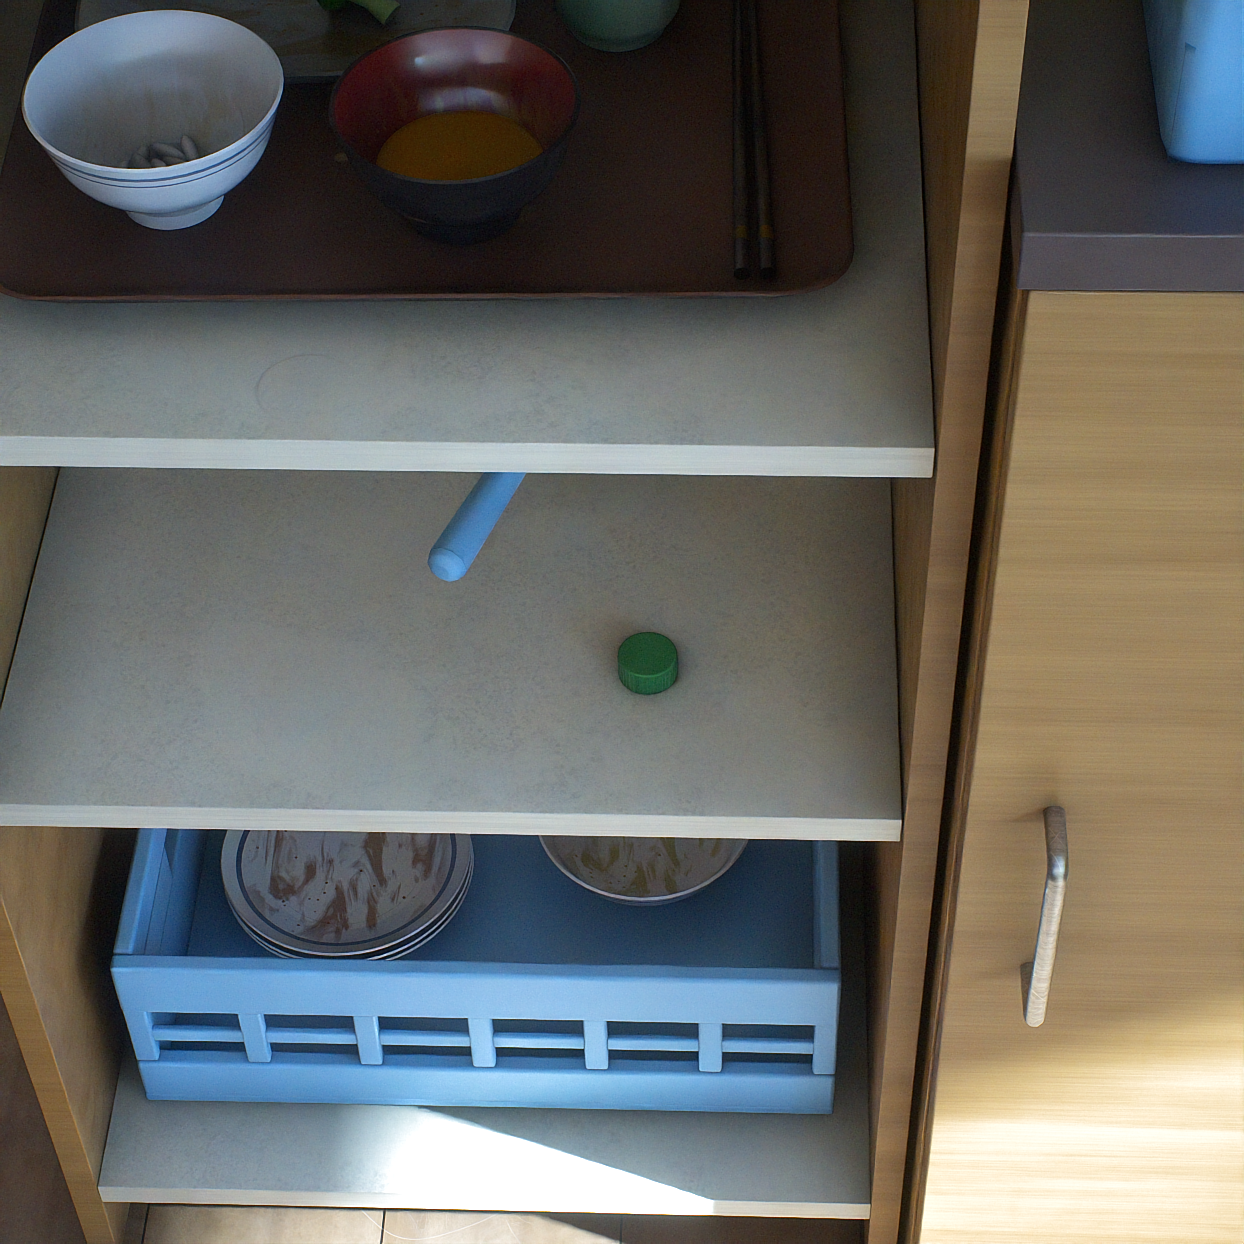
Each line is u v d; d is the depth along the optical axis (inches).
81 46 49.18
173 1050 65.03
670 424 46.07
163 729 55.14
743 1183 64.55
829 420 46.05
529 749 54.60
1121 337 41.20
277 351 47.46
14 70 52.84
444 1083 64.93
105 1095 65.57
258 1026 63.51
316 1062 64.70
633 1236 67.55
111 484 59.74
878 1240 65.37
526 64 49.05
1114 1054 56.01
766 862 69.92
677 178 49.92
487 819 53.73
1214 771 48.95
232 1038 64.09
